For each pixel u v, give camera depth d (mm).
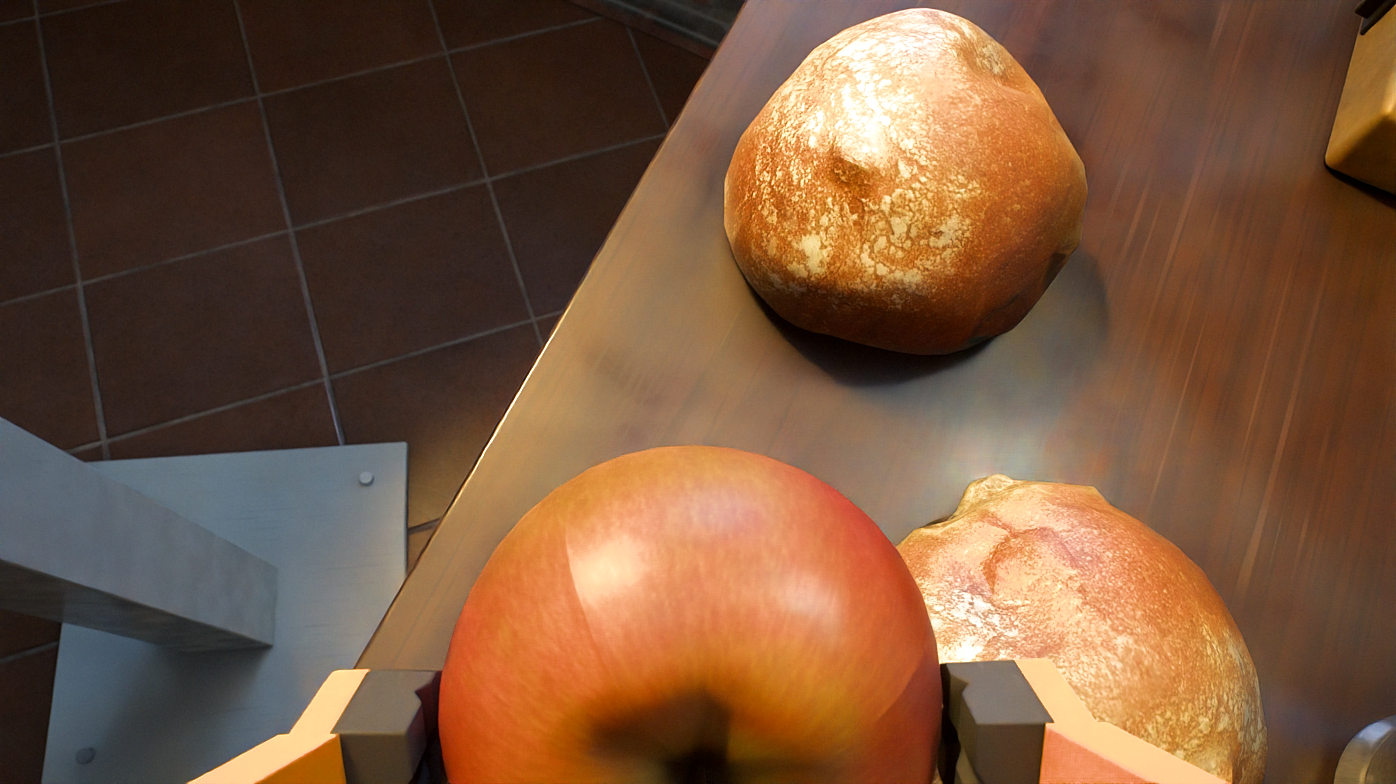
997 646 193
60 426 1240
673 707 102
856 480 262
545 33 1513
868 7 321
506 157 1428
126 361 1277
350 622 1166
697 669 102
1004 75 256
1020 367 278
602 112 1467
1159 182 304
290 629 1158
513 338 1326
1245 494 268
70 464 736
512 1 1532
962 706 117
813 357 274
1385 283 296
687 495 112
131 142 1394
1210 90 318
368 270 1348
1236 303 290
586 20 1529
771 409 268
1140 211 299
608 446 261
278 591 1173
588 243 1386
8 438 661
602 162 1437
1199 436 274
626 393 267
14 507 663
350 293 1333
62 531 719
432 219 1383
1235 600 257
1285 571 261
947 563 211
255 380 1279
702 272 282
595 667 101
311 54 1470
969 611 200
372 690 120
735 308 278
